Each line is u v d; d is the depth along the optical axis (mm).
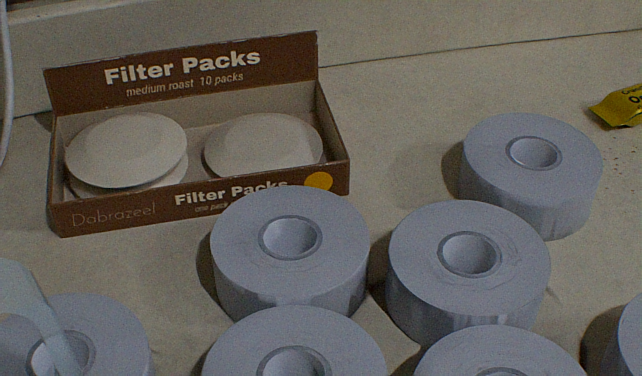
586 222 525
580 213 505
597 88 638
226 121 614
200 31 618
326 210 485
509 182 498
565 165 509
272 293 439
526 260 449
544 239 511
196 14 607
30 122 633
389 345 459
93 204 516
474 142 529
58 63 610
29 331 427
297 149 558
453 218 476
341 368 401
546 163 536
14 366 410
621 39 695
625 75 652
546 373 393
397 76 657
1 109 627
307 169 528
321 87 593
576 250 506
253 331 421
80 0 592
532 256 451
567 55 676
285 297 437
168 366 454
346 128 607
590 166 507
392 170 570
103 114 588
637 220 524
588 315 467
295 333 419
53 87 563
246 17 618
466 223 472
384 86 647
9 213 554
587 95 631
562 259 501
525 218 500
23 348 419
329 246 463
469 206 483
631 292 479
